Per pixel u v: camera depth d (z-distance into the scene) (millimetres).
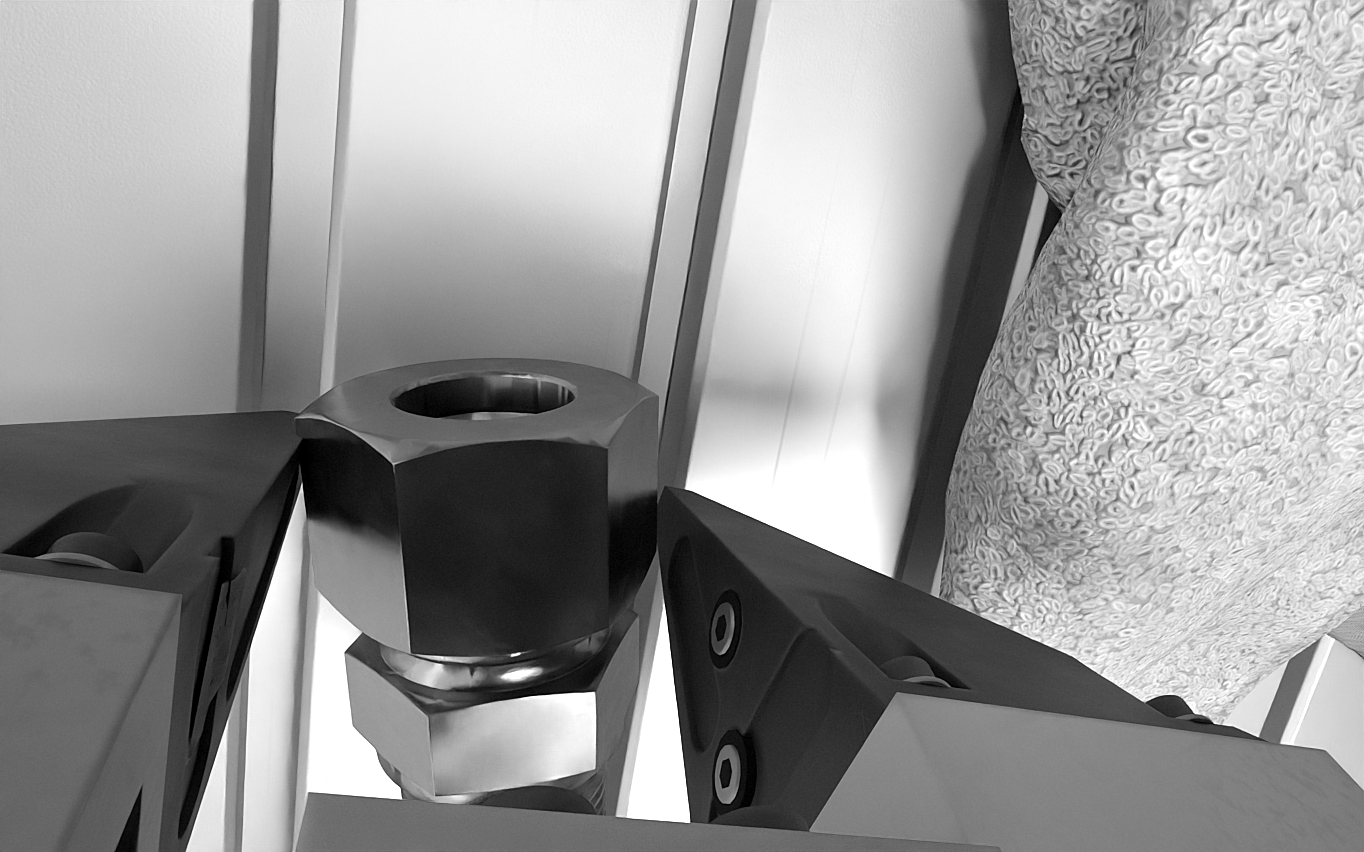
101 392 110
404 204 113
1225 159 99
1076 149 120
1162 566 126
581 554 95
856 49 124
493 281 119
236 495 74
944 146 132
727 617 94
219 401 114
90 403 110
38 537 58
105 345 108
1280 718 201
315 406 99
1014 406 122
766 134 124
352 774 135
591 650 108
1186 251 103
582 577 96
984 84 131
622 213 121
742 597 92
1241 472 116
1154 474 116
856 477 145
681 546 116
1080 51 112
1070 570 125
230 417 100
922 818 58
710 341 131
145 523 68
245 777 143
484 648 95
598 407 100
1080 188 109
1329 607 161
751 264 129
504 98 113
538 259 120
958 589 136
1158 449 114
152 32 100
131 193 104
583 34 113
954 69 129
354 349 117
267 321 124
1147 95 101
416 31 108
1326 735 202
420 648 93
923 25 125
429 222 115
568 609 96
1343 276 105
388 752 107
